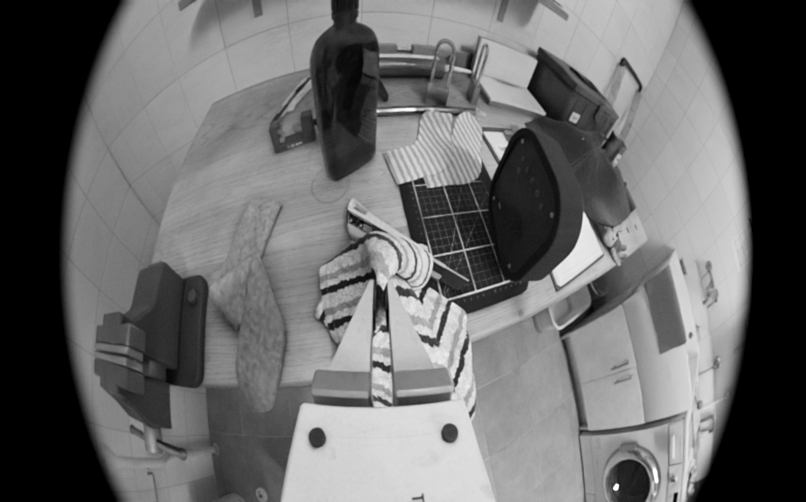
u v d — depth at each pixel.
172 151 0.405
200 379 0.164
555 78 0.460
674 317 0.372
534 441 0.919
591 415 0.842
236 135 0.340
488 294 0.270
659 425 0.344
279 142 0.314
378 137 0.366
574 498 0.726
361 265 0.243
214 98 0.393
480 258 0.290
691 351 0.348
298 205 0.289
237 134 0.342
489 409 0.990
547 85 0.499
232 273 0.214
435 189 0.328
